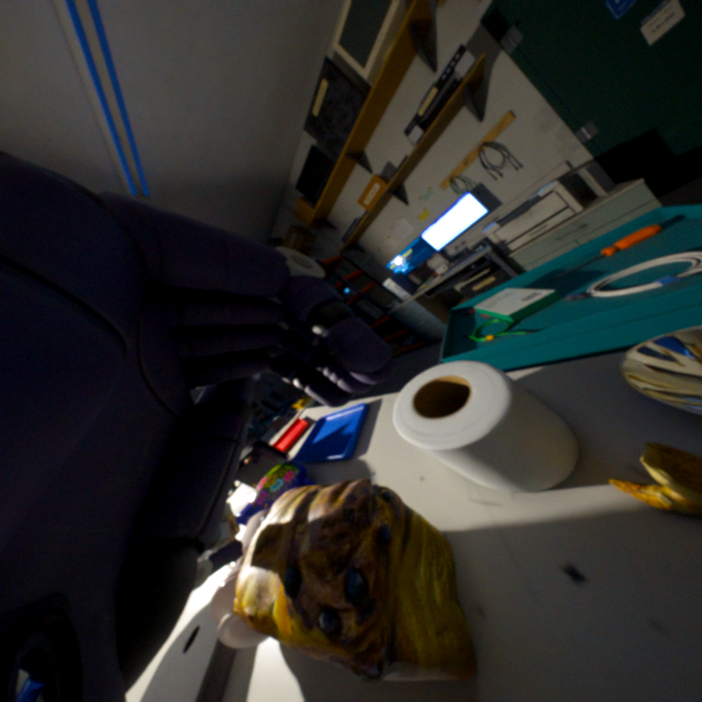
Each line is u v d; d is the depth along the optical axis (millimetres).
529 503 170
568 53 1067
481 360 404
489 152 1426
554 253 1321
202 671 212
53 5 705
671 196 1271
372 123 1486
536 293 410
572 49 1056
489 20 1083
